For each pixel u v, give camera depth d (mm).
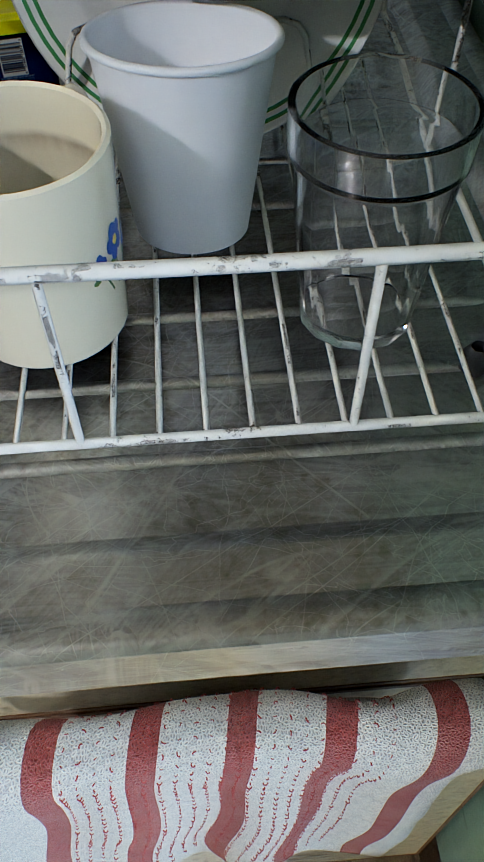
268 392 364
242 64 316
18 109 327
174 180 352
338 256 255
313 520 321
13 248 289
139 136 340
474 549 306
